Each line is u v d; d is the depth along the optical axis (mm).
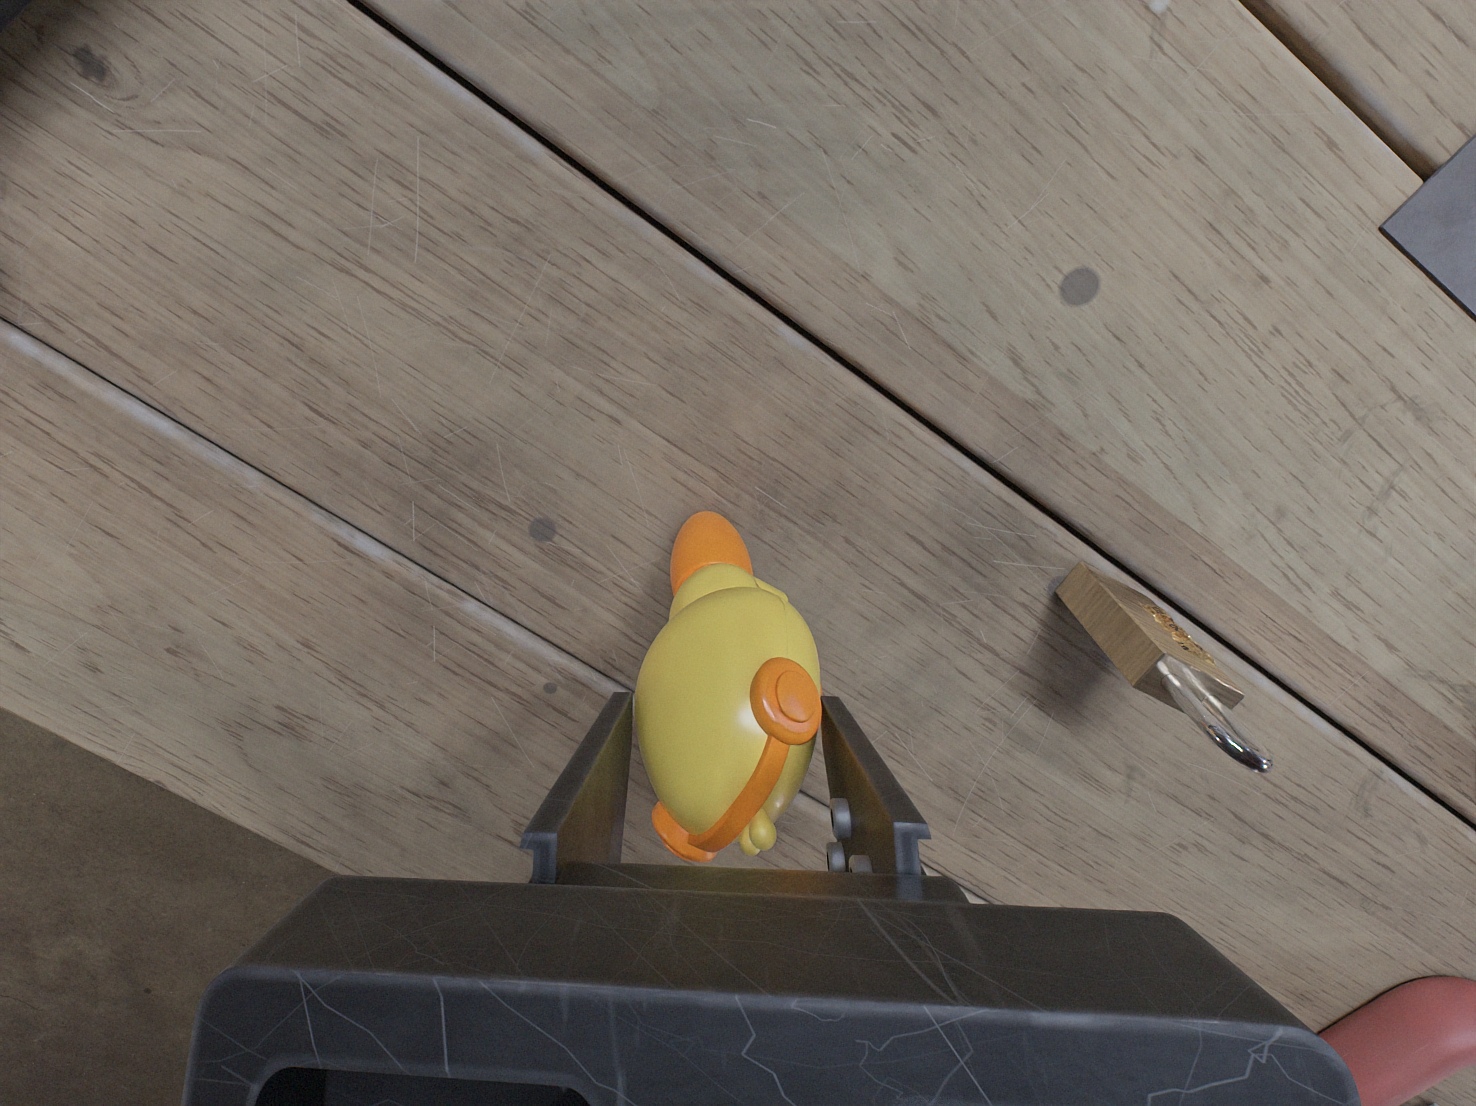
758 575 230
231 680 243
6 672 242
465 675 242
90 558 229
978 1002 60
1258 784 255
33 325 206
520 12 181
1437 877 269
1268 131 189
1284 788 256
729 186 194
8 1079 1587
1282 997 288
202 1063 63
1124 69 185
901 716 247
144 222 197
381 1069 62
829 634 237
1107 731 248
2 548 228
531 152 191
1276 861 266
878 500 222
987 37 182
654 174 193
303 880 1405
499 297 203
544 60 184
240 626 236
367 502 222
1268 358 208
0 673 242
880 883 87
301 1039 63
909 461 218
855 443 216
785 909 75
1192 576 230
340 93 187
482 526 225
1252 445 216
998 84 186
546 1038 61
